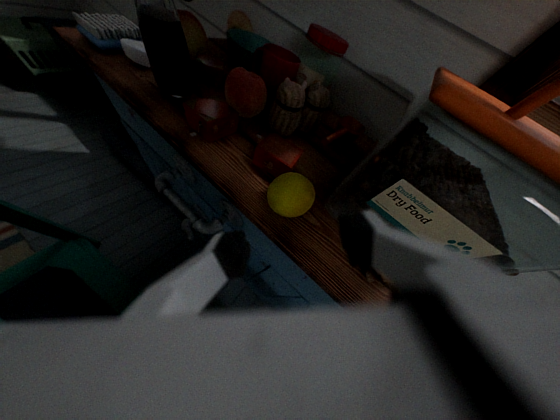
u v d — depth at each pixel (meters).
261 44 0.465
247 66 0.405
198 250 0.874
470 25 0.270
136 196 0.922
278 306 0.582
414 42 0.315
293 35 0.433
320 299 0.269
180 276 0.056
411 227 0.177
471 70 0.294
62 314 0.456
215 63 0.324
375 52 0.356
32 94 1.055
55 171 0.861
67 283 0.498
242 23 0.443
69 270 0.564
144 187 0.963
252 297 0.837
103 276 0.595
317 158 0.323
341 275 0.205
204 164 0.229
